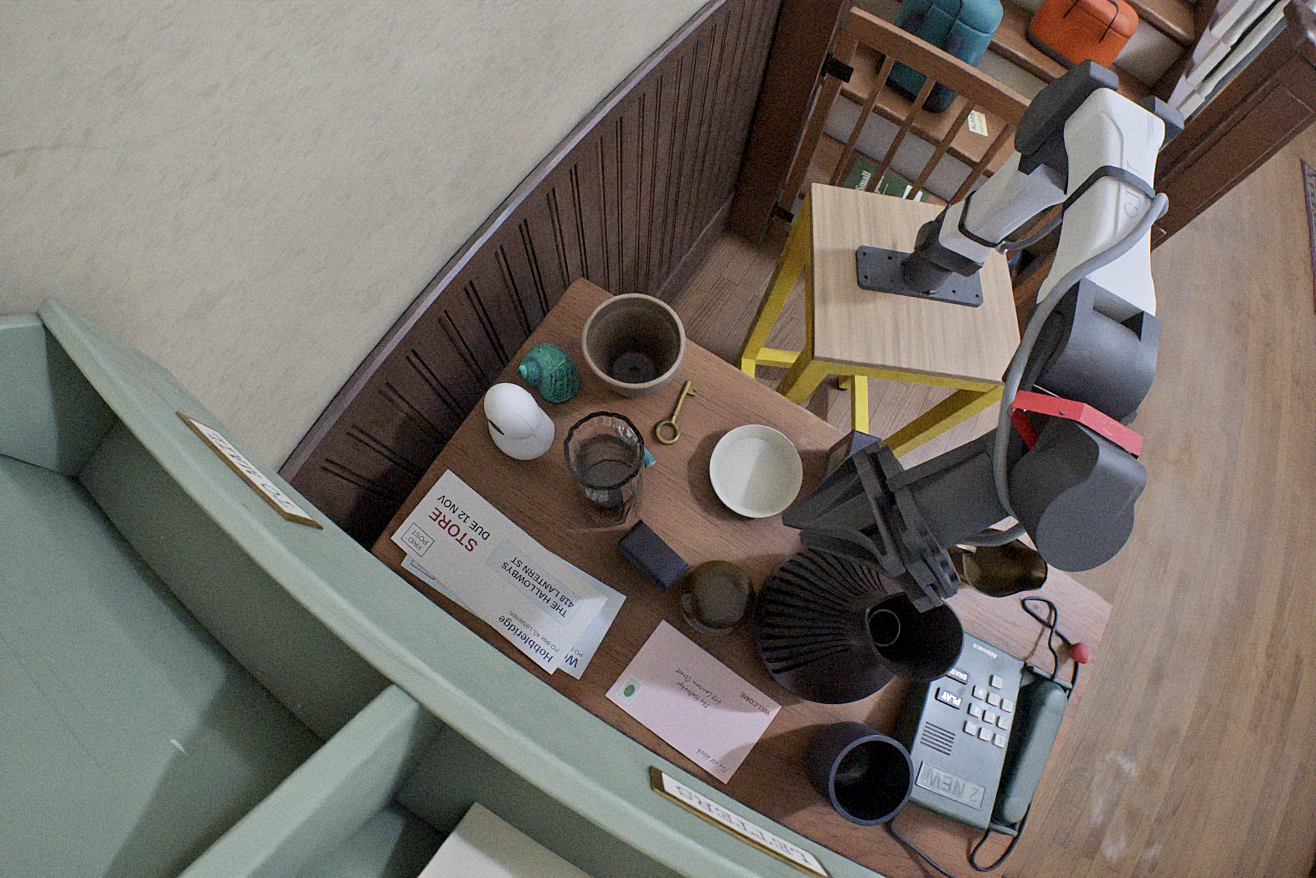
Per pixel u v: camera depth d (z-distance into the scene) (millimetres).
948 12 1139
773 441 687
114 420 266
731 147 1285
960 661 586
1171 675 1309
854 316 777
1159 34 1144
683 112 904
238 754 175
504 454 670
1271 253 1909
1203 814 1163
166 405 222
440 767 227
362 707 233
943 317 787
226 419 409
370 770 153
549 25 502
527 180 624
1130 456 266
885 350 762
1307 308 1826
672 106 851
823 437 699
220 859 97
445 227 551
